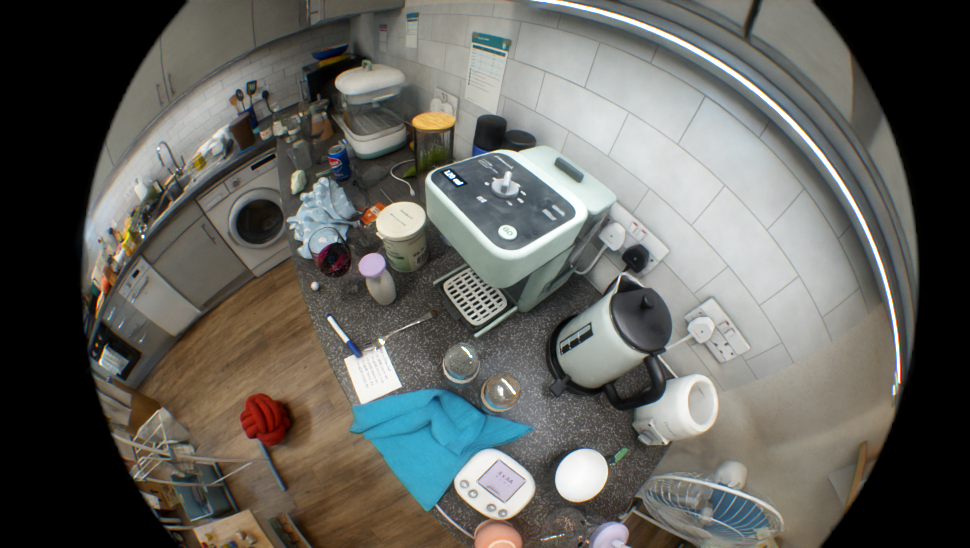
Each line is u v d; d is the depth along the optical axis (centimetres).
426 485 33.4
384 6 49.2
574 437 42.6
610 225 46.9
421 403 40.9
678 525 28.8
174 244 60.7
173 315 73.1
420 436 38.8
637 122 33.8
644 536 83.4
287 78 92.2
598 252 56.6
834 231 12.8
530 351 51.3
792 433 23.7
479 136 52.1
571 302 59.3
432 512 31.3
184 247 68.8
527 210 31.3
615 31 25.4
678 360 50.0
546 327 54.8
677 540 77.3
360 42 93.5
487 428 41.4
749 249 27.9
